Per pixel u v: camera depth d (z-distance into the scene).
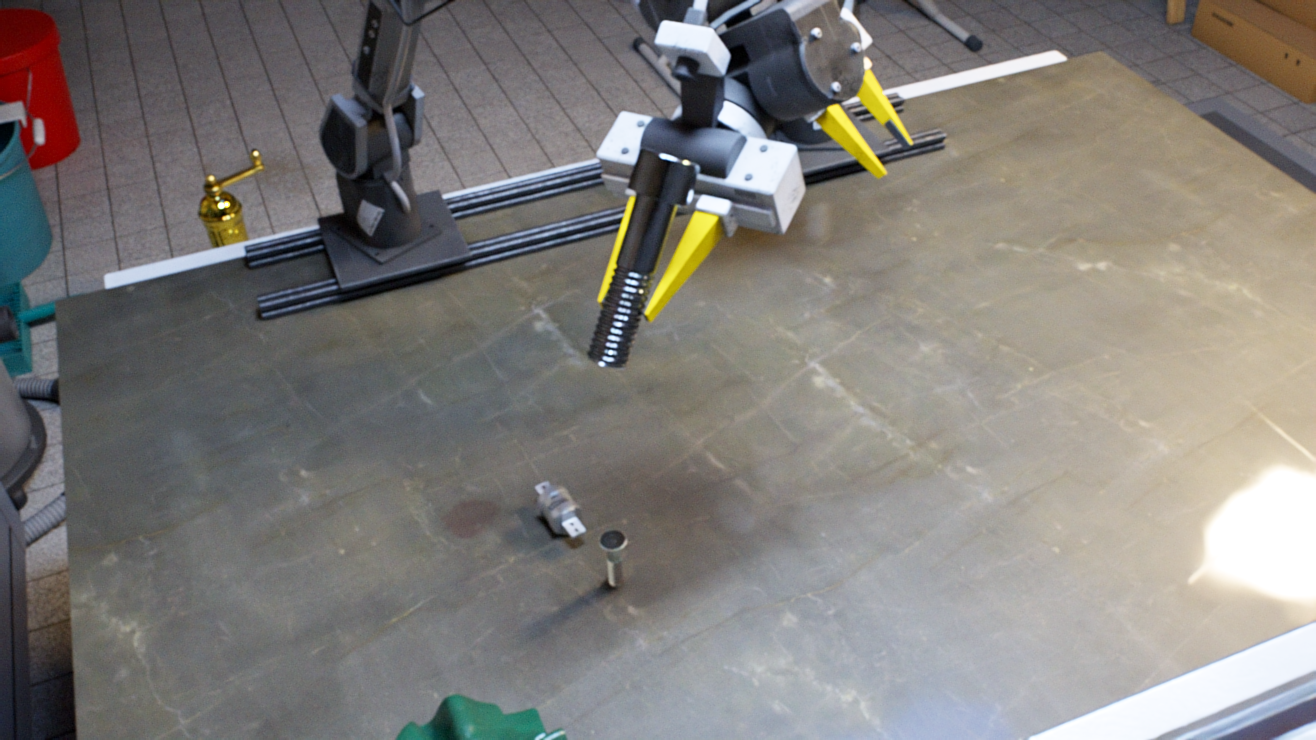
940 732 0.891
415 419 1.157
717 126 0.829
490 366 1.211
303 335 1.256
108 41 3.367
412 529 1.054
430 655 0.956
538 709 0.916
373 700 0.926
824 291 1.285
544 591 0.999
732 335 1.235
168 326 1.274
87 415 1.175
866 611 0.974
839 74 0.809
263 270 1.343
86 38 3.388
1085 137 1.497
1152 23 3.259
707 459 1.106
